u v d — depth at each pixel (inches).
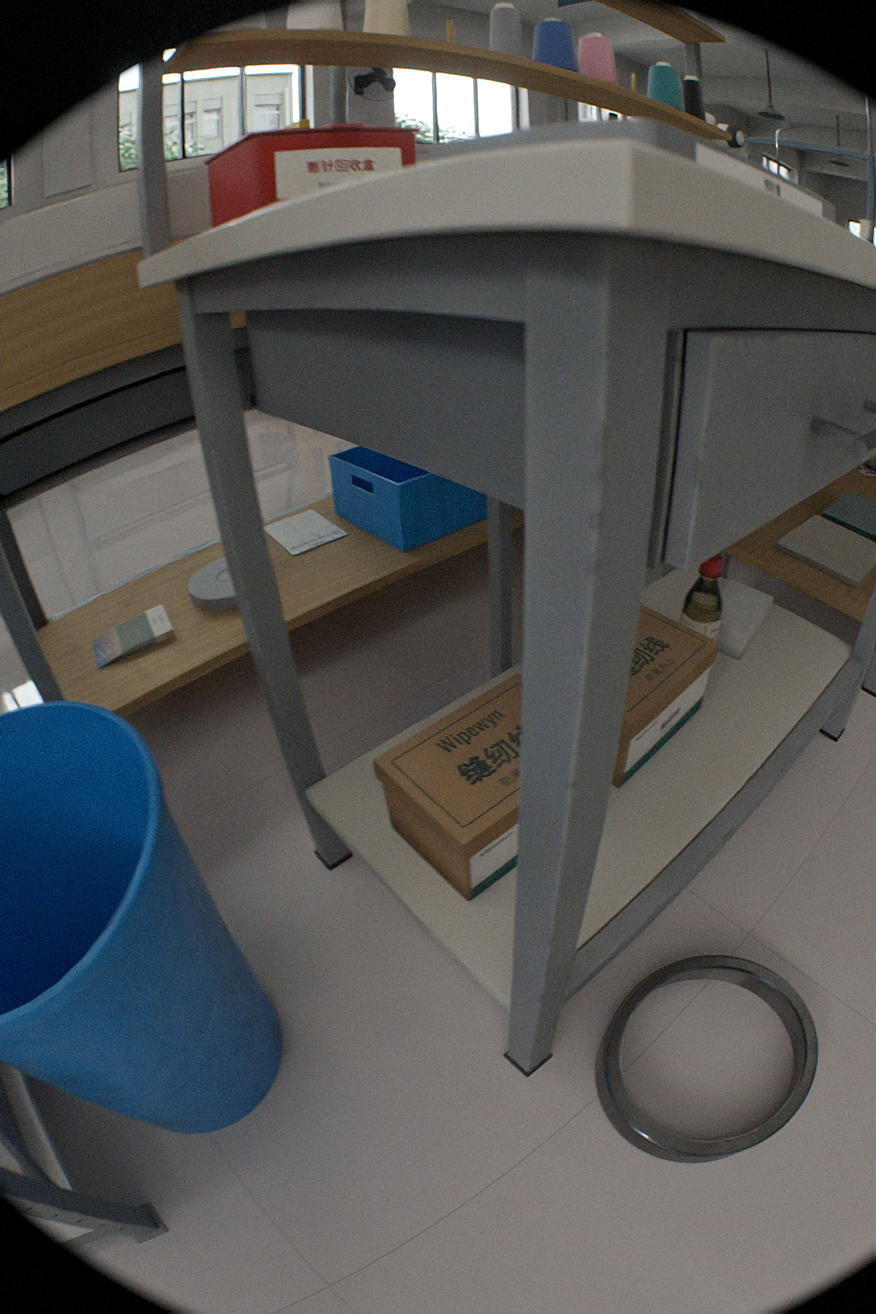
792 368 10.76
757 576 65.65
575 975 25.45
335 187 8.07
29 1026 12.23
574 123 6.06
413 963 33.96
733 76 188.27
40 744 22.85
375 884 38.22
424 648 56.68
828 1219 18.85
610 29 143.19
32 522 90.25
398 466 64.26
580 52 20.64
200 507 85.08
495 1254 20.34
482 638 57.58
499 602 45.32
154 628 47.15
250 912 36.35
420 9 129.90
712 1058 28.16
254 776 45.28
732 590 44.14
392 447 16.53
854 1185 20.05
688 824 31.48
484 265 8.56
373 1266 19.62
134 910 15.43
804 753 45.24
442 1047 29.87
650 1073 27.95
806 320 11.53
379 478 52.94
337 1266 19.44
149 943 16.54
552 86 21.33
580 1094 27.39
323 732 48.80
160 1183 21.76
